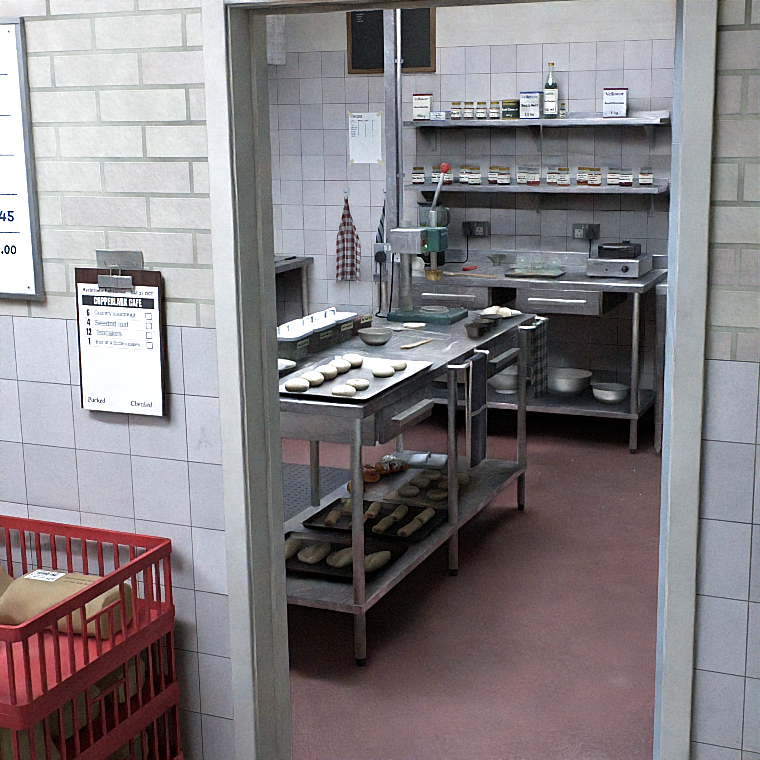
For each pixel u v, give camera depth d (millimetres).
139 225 2770
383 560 4537
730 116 2232
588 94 7053
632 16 6874
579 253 7239
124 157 2750
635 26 6879
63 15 2739
